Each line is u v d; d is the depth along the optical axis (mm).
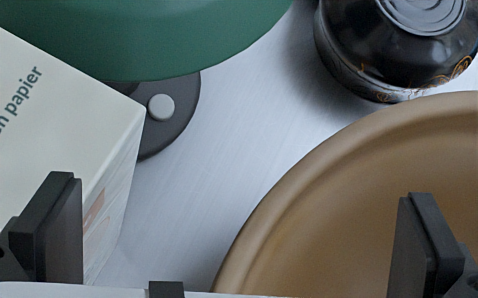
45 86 260
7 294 126
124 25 287
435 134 405
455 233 457
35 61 262
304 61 518
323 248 422
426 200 190
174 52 295
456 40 471
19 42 263
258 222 351
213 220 480
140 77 296
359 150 380
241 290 369
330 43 488
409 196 197
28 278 148
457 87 532
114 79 295
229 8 298
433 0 469
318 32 515
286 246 391
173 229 474
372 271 457
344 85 515
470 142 413
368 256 449
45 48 290
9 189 249
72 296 127
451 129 403
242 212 484
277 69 513
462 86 533
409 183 425
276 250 384
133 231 470
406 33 461
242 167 491
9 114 256
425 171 422
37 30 288
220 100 501
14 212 248
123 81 296
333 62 508
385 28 463
